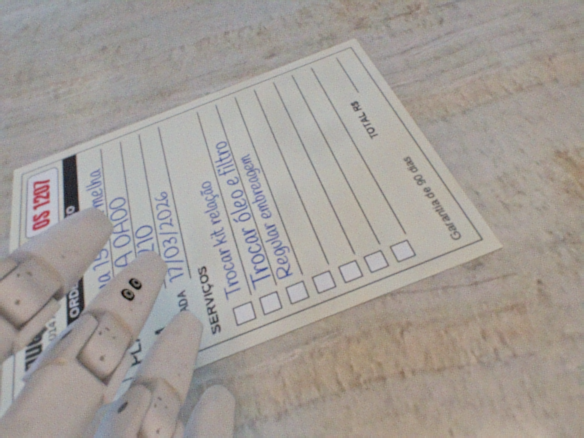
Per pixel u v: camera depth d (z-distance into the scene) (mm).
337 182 193
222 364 162
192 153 219
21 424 68
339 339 158
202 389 158
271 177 202
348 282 168
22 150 248
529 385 139
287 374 155
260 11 274
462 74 213
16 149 250
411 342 153
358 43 238
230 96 236
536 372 141
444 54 223
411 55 227
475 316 153
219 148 218
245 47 258
